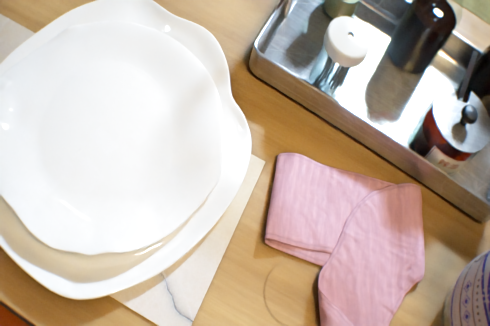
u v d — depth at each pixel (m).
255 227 0.480
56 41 0.500
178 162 0.475
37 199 0.436
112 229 0.438
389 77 0.562
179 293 0.445
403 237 0.489
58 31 0.508
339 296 0.465
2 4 0.525
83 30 0.507
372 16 0.592
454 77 0.580
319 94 0.502
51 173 0.452
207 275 0.455
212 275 0.456
